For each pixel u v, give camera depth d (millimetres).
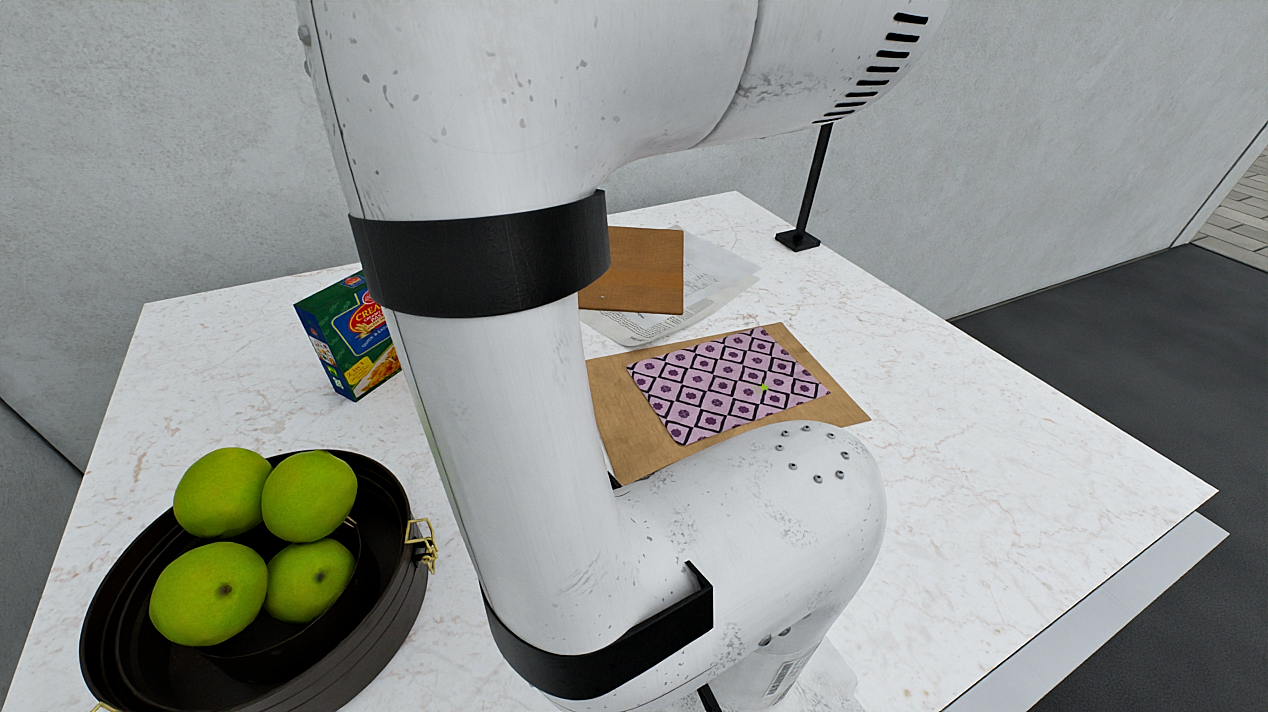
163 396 614
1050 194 1929
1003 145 1633
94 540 473
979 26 1303
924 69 1311
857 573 213
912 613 445
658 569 171
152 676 369
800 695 328
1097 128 1800
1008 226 1939
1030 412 639
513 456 117
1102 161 1946
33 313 830
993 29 1328
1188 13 1630
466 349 106
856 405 637
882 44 136
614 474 548
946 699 396
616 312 774
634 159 138
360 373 606
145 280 868
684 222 1017
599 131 110
